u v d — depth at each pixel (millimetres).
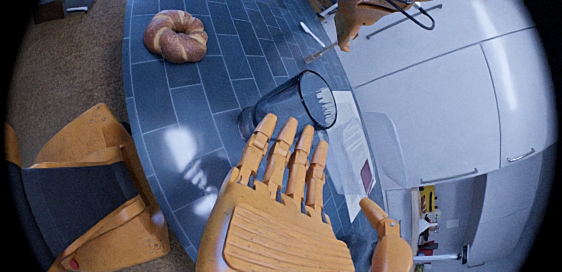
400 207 730
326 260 60
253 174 102
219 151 233
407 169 675
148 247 322
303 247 60
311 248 62
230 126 254
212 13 270
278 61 372
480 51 281
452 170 501
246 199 70
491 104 304
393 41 567
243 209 60
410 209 687
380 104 704
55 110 284
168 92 196
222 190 78
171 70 203
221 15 285
